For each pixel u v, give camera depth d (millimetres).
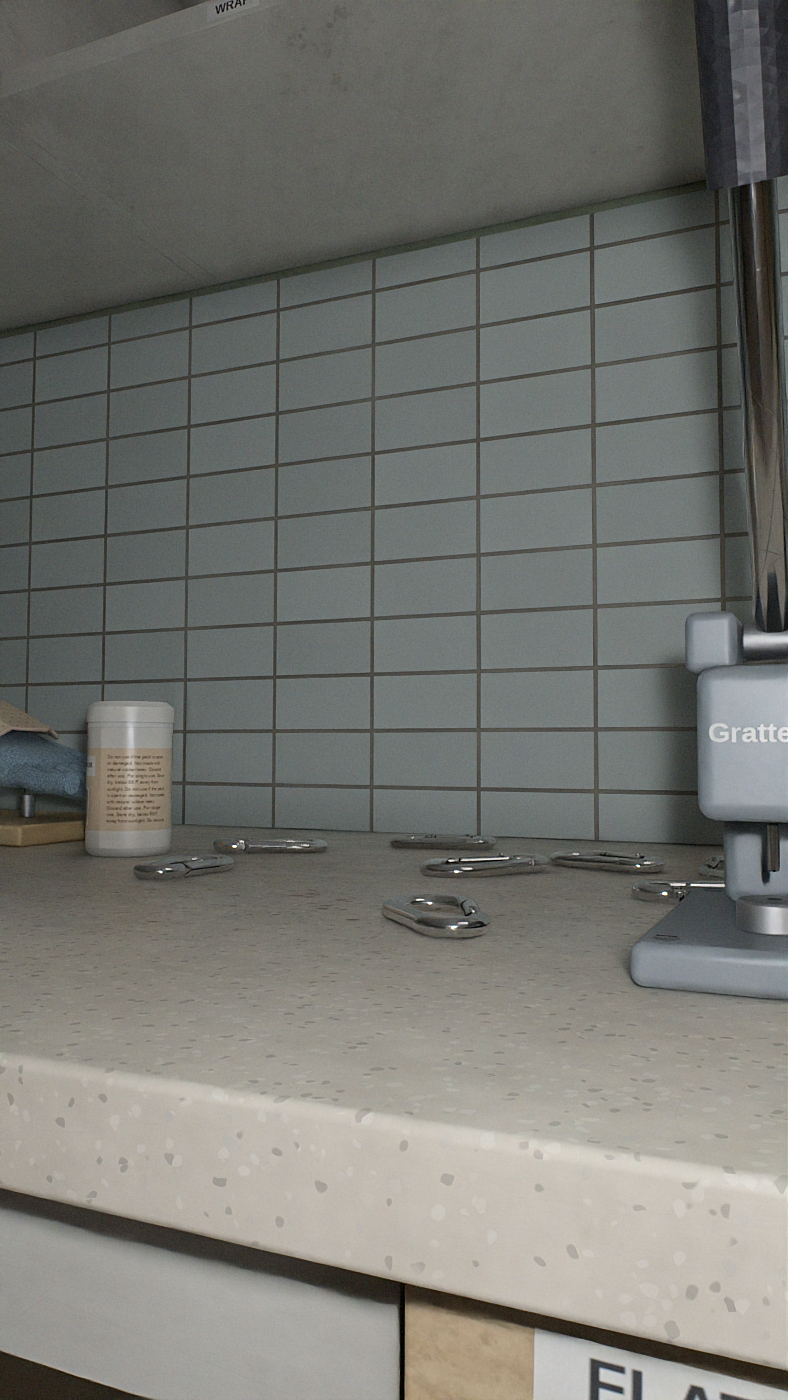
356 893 518
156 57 675
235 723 969
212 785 976
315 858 685
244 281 999
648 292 829
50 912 453
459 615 882
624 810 816
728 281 804
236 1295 263
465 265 896
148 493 1024
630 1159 183
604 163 796
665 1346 201
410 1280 197
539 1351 211
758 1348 171
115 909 463
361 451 929
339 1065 235
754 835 389
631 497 827
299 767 938
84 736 1041
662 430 819
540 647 851
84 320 1079
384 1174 200
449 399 896
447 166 802
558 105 725
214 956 358
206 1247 268
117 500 1039
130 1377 275
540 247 869
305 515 949
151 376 1030
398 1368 244
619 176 814
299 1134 208
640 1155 183
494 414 878
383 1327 246
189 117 740
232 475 984
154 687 1009
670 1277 178
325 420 945
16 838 754
